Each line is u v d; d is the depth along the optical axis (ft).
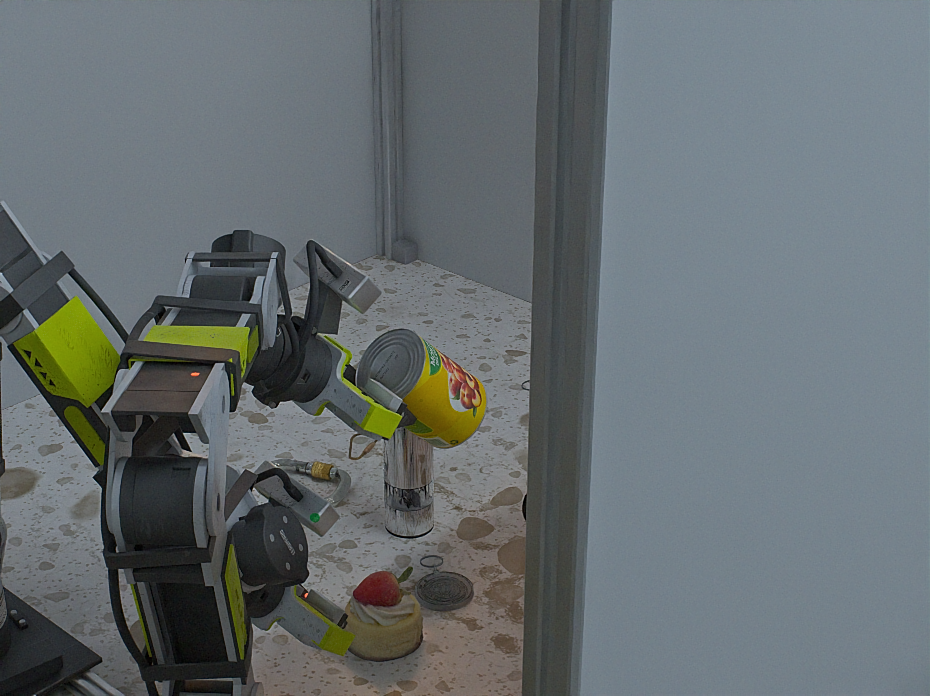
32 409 6.442
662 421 2.343
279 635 5.127
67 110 6.216
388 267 7.703
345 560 5.505
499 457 6.124
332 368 4.395
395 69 7.391
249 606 4.457
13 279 4.104
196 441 6.221
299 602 4.540
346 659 5.019
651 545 2.437
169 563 3.341
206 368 3.464
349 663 5.002
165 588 3.697
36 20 5.982
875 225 2.672
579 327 2.154
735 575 2.692
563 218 2.137
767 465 2.650
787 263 2.479
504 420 6.380
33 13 5.963
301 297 7.397
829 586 3.015
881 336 2.832
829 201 2.520
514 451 6.165
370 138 7.547
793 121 2.354
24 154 6.132
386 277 7.599
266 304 3.967
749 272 2.398
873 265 2.715
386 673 4.959
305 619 4.492
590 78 1.993
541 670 2.470
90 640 5.096
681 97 2.111
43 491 5.890
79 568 5.452
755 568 2.743
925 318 2.955
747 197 2.323
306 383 4.322
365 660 5.016
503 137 7.117
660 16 2.017
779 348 2.549
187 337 3.630
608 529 2.324
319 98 7.216
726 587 2.681
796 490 2.767
